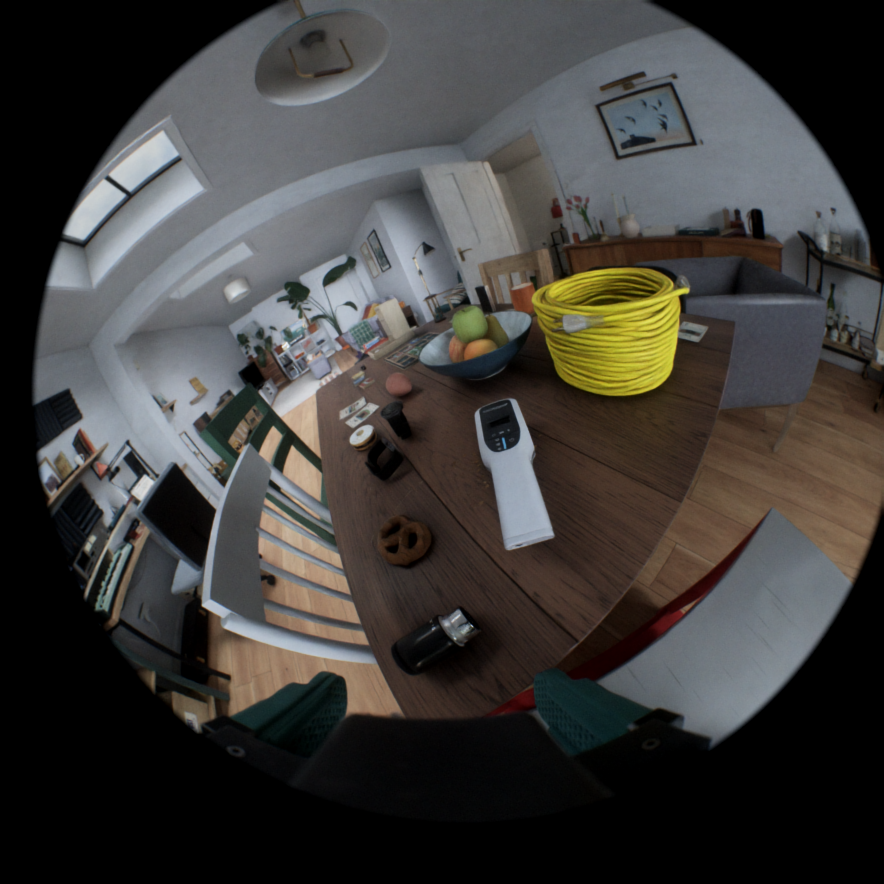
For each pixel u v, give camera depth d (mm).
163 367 1938
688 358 352
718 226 976
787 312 358
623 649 367
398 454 403
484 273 1158
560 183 1767
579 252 1734
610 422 325
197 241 1196
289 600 896
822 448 399
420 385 653
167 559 873
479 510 293
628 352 293
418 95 1044
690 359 348
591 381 353
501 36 515
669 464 233
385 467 386
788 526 117
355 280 6097
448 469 371
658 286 314
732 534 514
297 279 5421
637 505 216
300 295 5103
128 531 536
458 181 2120
